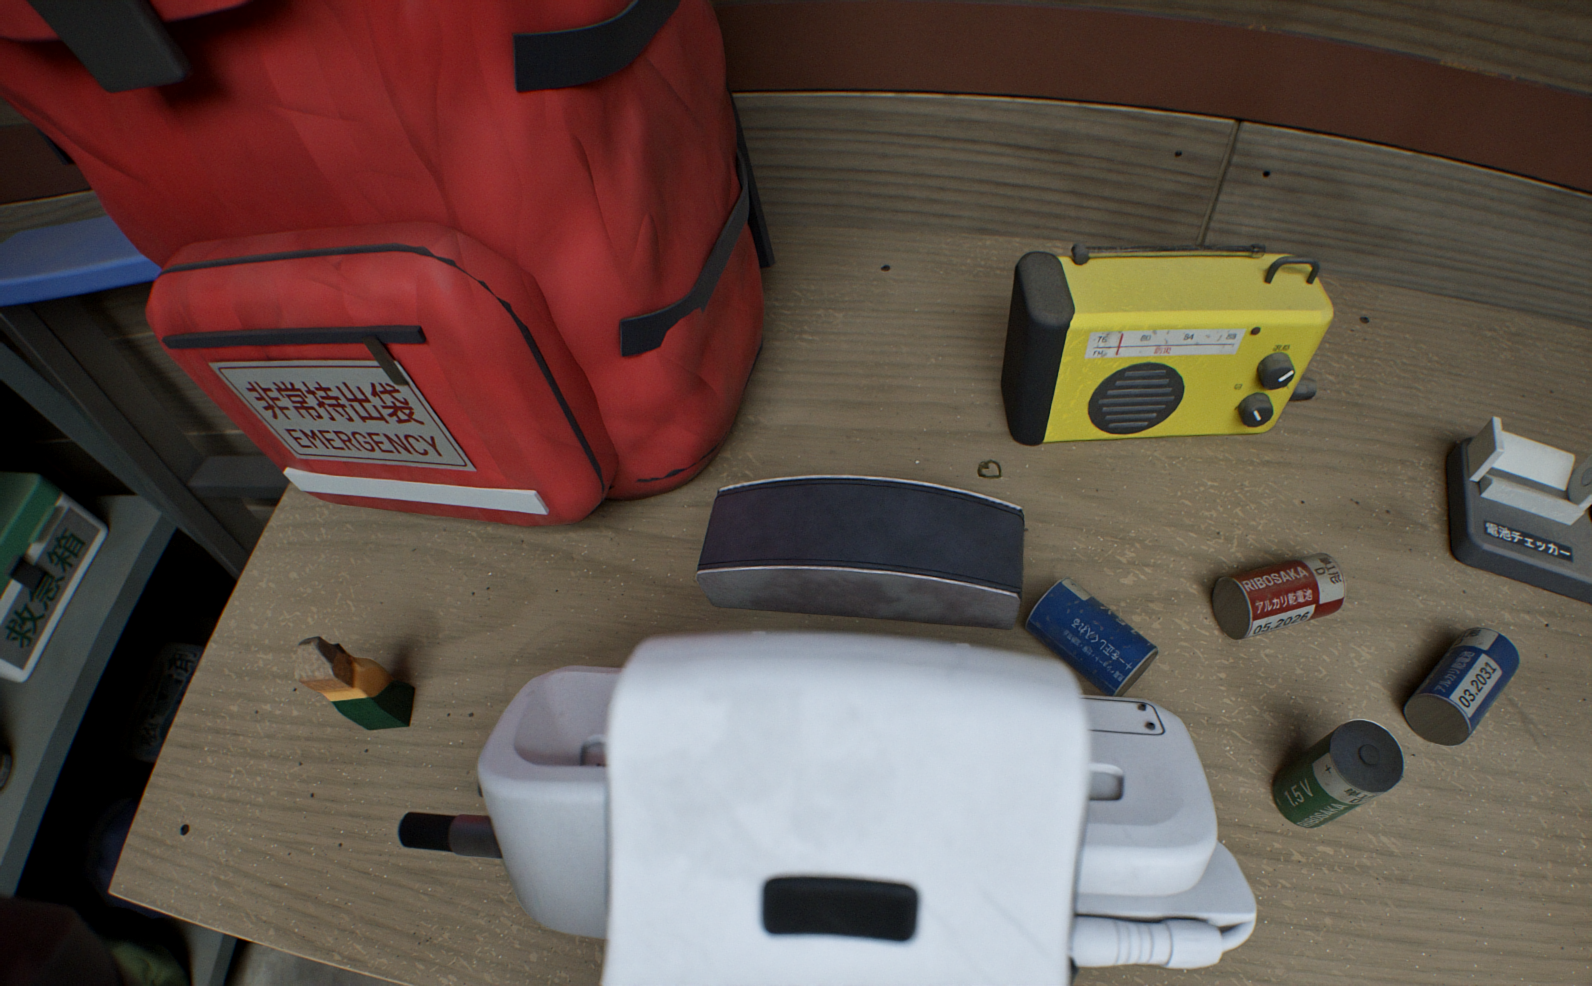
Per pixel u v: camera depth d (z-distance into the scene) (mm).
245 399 315
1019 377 403
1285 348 377
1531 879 332
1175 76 404
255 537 935
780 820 95
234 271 262
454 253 256
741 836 96
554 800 165
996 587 343
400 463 347
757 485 368
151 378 777
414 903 359
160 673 1177
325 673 338
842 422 461
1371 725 306
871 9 396
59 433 896
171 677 1170
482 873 363
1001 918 100
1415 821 348
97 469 982
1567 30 321
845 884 97
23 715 774
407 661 413
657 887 99
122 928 972
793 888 97
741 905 99
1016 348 400
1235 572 406
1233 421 429
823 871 97
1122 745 206
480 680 405
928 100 448
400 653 415
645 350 331
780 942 101
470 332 269
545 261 277
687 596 418
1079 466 439
